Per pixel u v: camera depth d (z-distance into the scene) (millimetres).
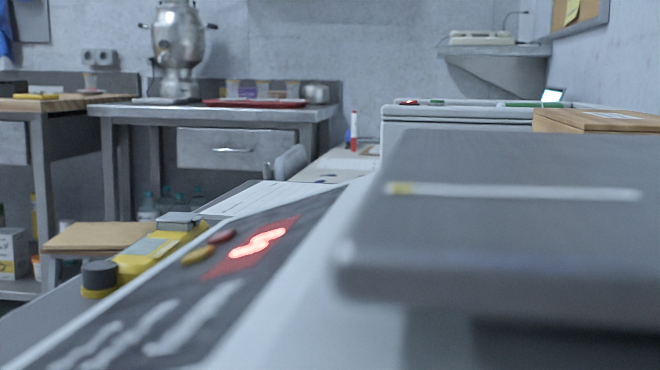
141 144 2723
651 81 1054
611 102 1285
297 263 216
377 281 117
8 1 2696
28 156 2088
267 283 199
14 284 2262
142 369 155
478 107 883
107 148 2252
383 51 2491
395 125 889
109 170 2265
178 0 2355
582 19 1503
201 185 2710
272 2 2529
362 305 121
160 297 235
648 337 150
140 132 2715
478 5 2404
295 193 746
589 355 139
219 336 160
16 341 337
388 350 140
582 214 146
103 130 2242
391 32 2474
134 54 2660
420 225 133
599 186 185
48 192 2115
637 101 1122
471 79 2454
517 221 138
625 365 135
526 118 859
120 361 168
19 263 2331
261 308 175
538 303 113
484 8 2403
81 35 2684
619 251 115
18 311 379
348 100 2546
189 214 523
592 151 276
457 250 116
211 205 693
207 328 171
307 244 243
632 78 1156
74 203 2823
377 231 127
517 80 2072
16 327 356
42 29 2693
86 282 403
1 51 2655
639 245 120
